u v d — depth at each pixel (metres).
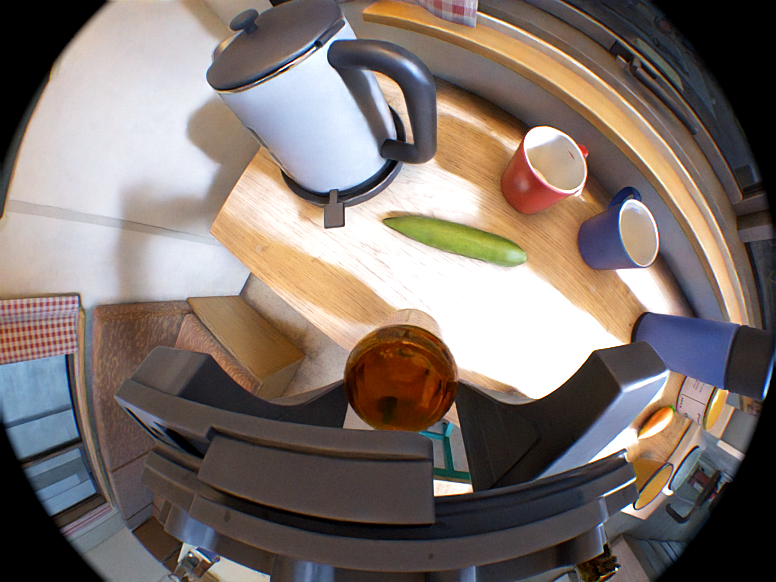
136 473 0.783
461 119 0.296
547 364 0.285
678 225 0.173
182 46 0.267
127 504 0.693
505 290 0.294
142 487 0.867
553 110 0.223
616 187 0.244
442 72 0.287
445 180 0.303
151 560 0.618
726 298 0.103
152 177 0.468
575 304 0.277
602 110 0.140
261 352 0.957
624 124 0.135
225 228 0.357
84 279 0.380
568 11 0.092
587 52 0.112
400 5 0.169
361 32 0.266
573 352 0.278
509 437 0.064
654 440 0.235
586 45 0.111
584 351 0.275
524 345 0.291
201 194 0.679
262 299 1.227
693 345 0.127
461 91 0.294
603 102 0.138
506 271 0.293
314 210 0.331
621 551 0.600
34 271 0.189
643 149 0.133
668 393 0.234
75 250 0.319
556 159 0.229
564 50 0.127
